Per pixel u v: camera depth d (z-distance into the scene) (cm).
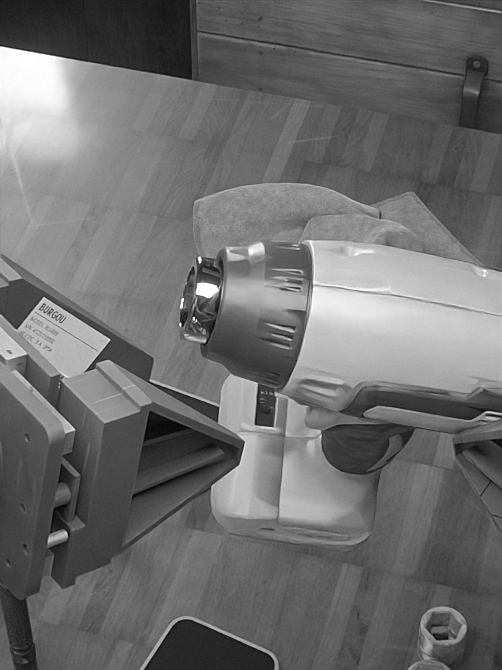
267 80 170.0
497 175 134.9
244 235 128.6
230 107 140.7
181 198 133.1
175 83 142.9
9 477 55.1
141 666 103.9
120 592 107.7
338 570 108.8
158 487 61.4
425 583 108.1
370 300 65.9
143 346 122.2
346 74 166.9
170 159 136.2
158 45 259.4
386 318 65.8
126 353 65.3
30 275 61.7
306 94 170.0
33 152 136.8
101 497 56.0
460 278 67.5
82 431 55.0
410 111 168.0
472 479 67.9
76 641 105.2
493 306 67.1
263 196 128.2
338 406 67.9
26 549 55.6
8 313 59.9
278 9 163.5
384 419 68.5
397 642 105.1
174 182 134.4
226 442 61.9
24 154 136.7
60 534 56.0
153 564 109.1
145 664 102.9
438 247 129.0
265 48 167.3
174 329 123.4
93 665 104.0
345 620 106.2
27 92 142.1
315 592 107.7
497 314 67.0
